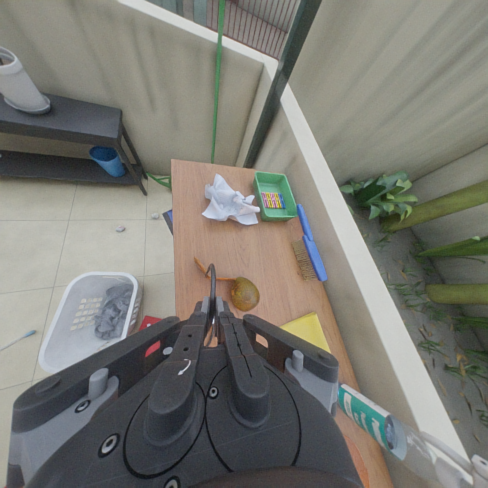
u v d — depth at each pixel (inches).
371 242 68.73
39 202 36.23
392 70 31.94
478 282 65.92
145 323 33.75
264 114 24.95
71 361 23.48
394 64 31.00
